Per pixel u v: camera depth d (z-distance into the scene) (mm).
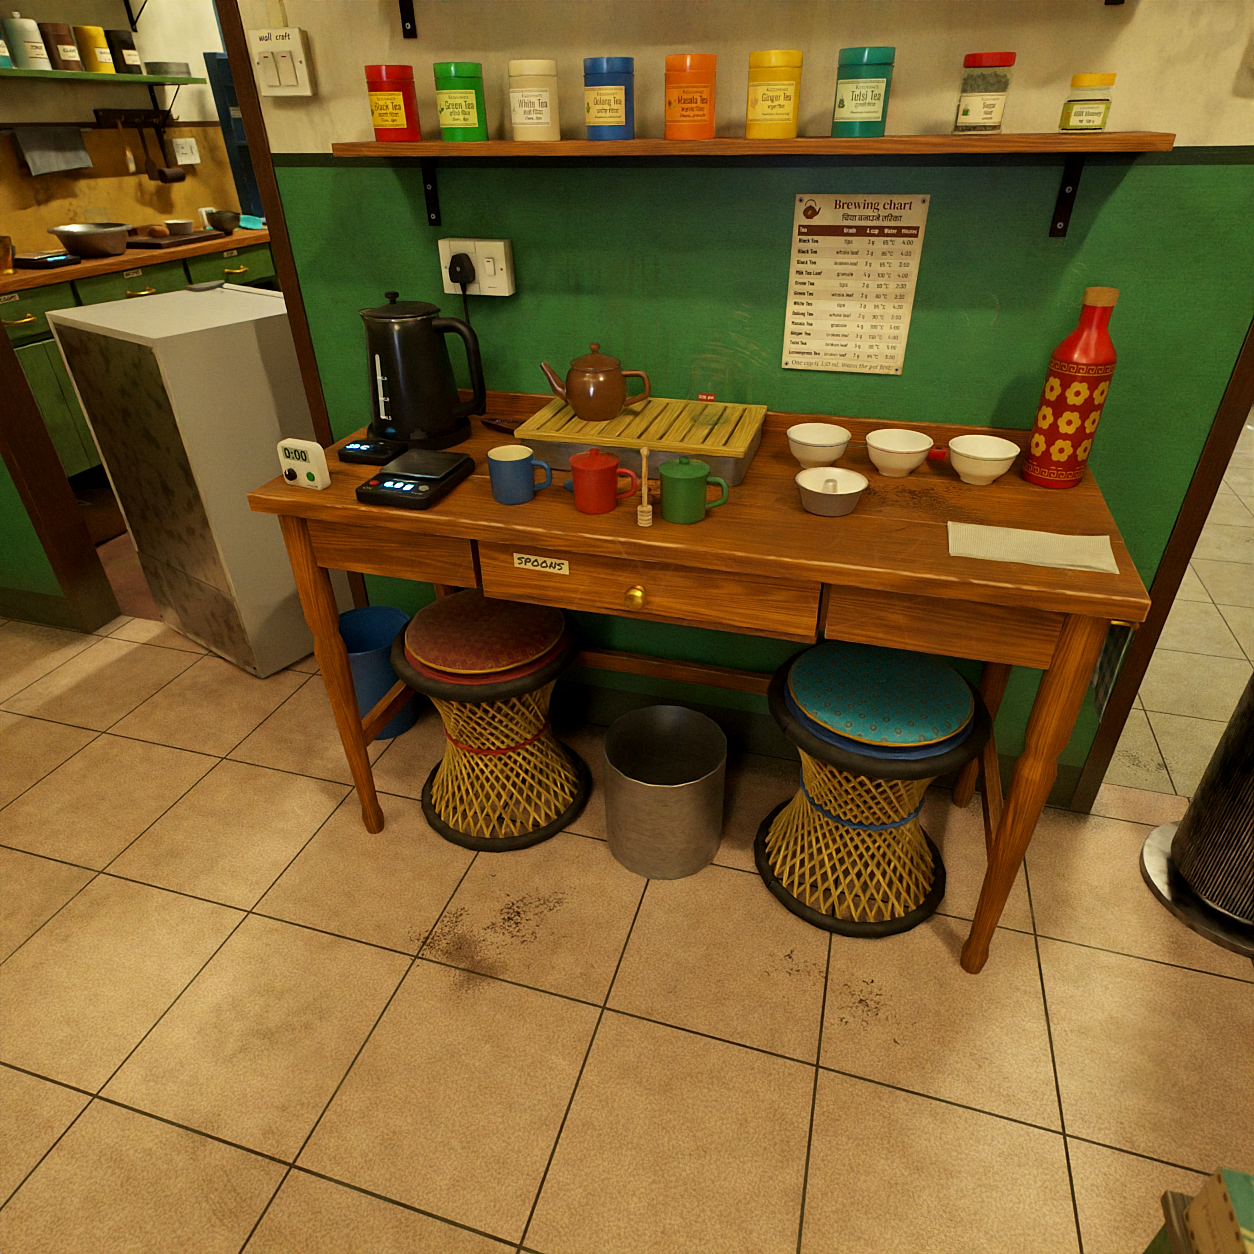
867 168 1204
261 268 3210
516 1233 1053
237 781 1780
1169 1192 728
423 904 1493
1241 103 1053
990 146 1025
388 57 1314
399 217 1443
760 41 1163
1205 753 1811
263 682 2093
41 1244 1053
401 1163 1125
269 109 1412
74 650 2234
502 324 1490
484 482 1269
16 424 2023
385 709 1604
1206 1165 1110
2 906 1506
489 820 1669
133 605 2438
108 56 2769
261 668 2066
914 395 1348
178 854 1605
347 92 1360
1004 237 1199
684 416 1335
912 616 1059
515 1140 1147
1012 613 1018
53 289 2431
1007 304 1242
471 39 1267
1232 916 1419
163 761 1840
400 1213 1074
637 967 1376
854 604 1074
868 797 1317
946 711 1252
